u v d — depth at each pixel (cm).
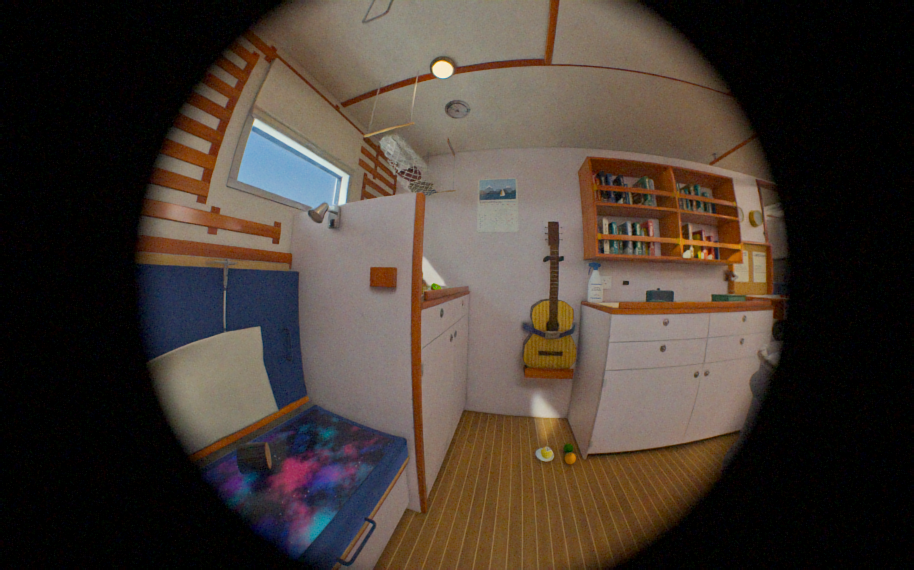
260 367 50.3
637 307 81.3
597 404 86.0
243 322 46.9
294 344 66.1
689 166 105.7
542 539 45.9
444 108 102.3
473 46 62.3
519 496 68.2
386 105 97.0
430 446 70.1
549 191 133.5
